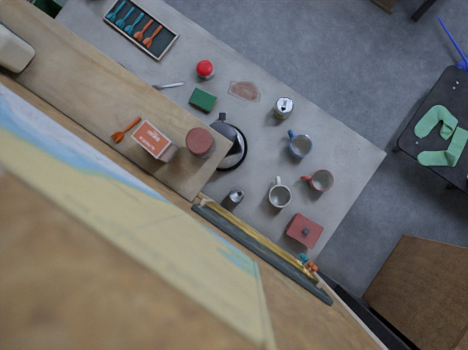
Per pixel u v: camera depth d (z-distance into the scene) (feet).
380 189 7.986
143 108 3.762
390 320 6.318
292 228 4.817
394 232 7.944
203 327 1.012
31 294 0.656
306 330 1.777
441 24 7.856
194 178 3.729
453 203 7.971
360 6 8.171
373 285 7.708
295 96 5.159
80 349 0.604
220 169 5.054
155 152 3.293
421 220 7.955
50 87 3.772
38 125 2.183
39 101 3.451
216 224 3.218
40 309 0.633
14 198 0.999
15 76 3.778
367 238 7.938
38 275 0.726
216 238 2.591
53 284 0.731
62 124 2.997
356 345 2.271
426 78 8.097
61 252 0.882
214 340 0.979
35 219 0.961
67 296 0.724
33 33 3.798
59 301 0.691
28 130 1.870
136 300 0.901
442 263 5.986
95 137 3.674
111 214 1.435
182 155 3.740
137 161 3.737
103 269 0.944
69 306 0.697
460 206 7.968
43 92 3.770
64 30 3.799
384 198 7.977
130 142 3.746
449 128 6.923
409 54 8.121
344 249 7.928
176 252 1.535
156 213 2.015
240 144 4.432
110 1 5.224
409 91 8.084
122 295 0.878
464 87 7.024
